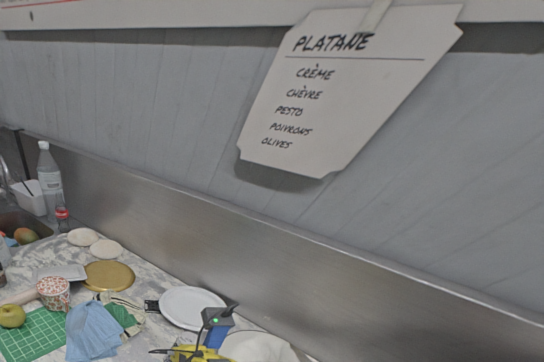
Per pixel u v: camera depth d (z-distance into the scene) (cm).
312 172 40.9
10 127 97.8
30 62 74.3
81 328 56.5
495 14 24.1
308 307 53.0
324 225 45.4
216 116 47.4
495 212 31.4
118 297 69.0
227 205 54.2
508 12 23.6
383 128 33.8
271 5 33.8
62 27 58.6
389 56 29.4
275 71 36.9
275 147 42.5
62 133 83.3
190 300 70.6
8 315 56.8
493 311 34.0
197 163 55.7
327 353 56.3
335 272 45.2
